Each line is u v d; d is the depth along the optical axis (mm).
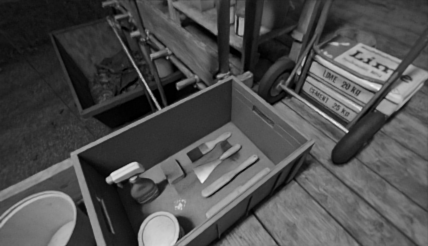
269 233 707
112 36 5088
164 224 573
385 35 1541
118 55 4711
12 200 599
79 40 4767
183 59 1302
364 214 723
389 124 986
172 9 1452
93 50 4958
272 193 774
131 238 611
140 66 4561
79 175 526
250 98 740
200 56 1077
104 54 5098
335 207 740
